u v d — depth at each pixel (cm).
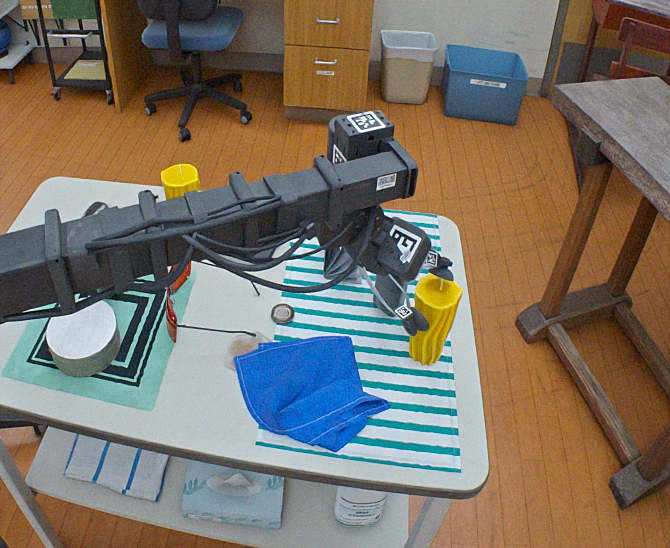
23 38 351.6
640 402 153.2
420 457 72.7
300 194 48.4
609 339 173.4
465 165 253.2
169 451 76.6
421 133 274.8
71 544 134.7
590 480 137.2
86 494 115.2
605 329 176.9
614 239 210.5
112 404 81.4
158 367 86.2
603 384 160.5
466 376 82.0
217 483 111.5
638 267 197.5
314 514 110.6
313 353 85.6
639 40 191.4
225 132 282.0
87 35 284.5
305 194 48.4
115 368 86.3
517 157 256.7
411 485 70.0
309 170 50.9
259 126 284.9
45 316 45.4
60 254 42.3
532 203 230.5
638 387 157.5
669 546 116.8
